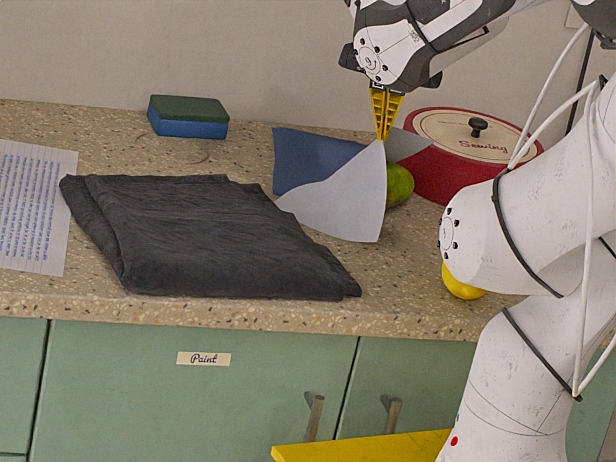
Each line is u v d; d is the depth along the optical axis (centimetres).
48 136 226.9
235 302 197.3
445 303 207.6
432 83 209.1
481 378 183.1
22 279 191.9
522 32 250.1
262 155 235.4
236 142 237.5
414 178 234.0
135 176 216.8
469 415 185.1
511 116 255.9
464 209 173.4
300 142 240.9
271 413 207.0
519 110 255.7
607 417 219.9
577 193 167.1
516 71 252.7
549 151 172.0
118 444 203.6
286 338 202.8
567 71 254.8
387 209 228.1
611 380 217.4
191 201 212.4
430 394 211.4
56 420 200.1
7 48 232.2
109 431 202.5
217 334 200.3
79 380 198.5
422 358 208.8
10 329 193.4
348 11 242.1
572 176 167.0
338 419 210.5
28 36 232.2
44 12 231.3
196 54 239.4
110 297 192.5
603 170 163.8
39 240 200.7
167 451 205.8
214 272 196.3
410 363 208.7
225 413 205.4
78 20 233.0
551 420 182.7
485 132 239.7
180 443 205.7
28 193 210.9
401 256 216.5
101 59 236.3
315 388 206.9
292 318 199.1
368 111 249.8
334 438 211.4
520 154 176.2
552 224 169.5
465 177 230.3
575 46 253.3
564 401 182.5
